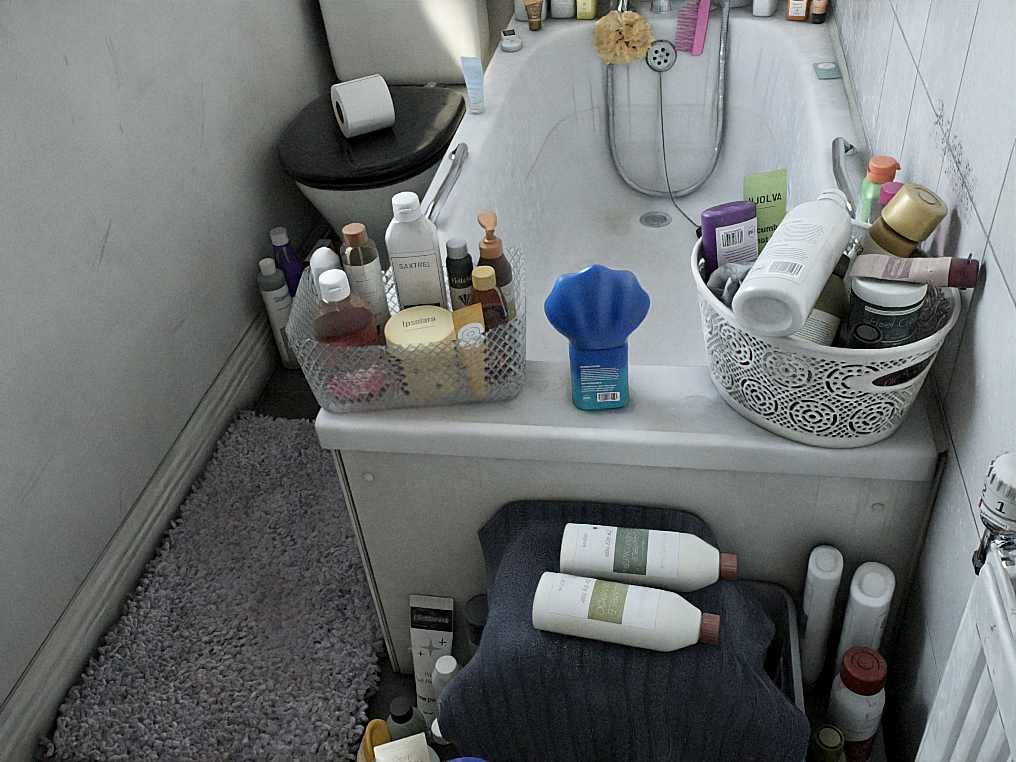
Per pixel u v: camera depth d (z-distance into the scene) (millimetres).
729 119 2140
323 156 1874
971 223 927
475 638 1189
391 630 1367
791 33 1938
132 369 1578
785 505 1076
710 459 1037
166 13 1644
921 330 1016
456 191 1536
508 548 1115
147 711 1404
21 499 1330
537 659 990
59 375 1398
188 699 1419
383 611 1353
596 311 992
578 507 1122
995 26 883
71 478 1434
